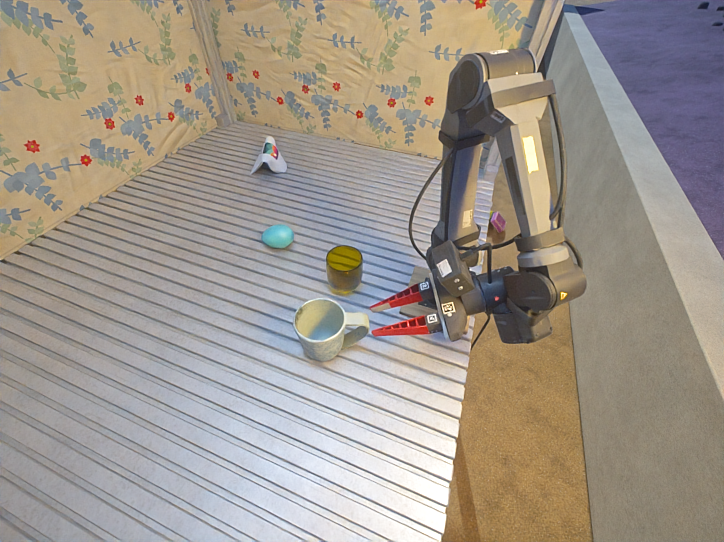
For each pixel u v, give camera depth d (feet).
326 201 2.979
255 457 1.527
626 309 4.047
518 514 3.642
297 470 1.527
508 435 4.211
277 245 2.416
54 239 2.561
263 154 3.141
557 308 5.650
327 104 3.555
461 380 1.807
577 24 12.854
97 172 2.842
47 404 1.714
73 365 1.866
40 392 1.718
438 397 1.739
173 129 3.444
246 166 3.364
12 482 1.465
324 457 1.567
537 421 4.338
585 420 4.212
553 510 3.673
